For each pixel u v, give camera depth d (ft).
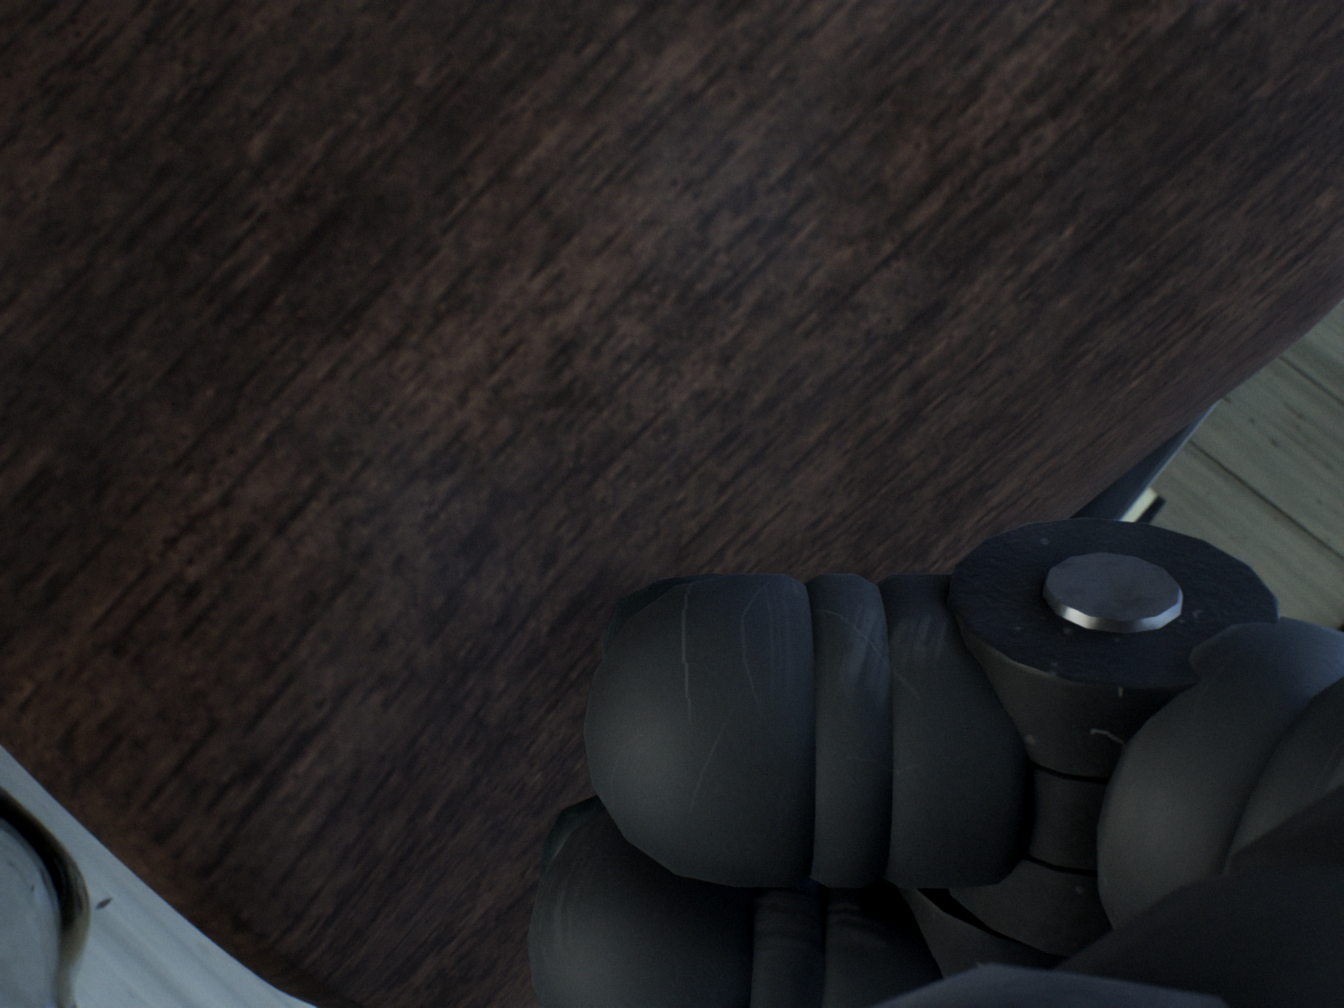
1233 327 0.602
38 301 0.476
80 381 0.472
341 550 0.467
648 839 0.324
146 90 0.486
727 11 0.489
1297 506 8.265
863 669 0.315
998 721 0.313
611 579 0.504
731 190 0.493
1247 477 8.321
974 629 0.316
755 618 0.321
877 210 0.507
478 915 0.531
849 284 0.509
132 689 0.450
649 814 0.320
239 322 0.475
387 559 0.471
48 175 0.483
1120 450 0.616
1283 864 0.191
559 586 0.495
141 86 0.487
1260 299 0.600
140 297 0.476
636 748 0.319
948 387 0.538
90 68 0.489
